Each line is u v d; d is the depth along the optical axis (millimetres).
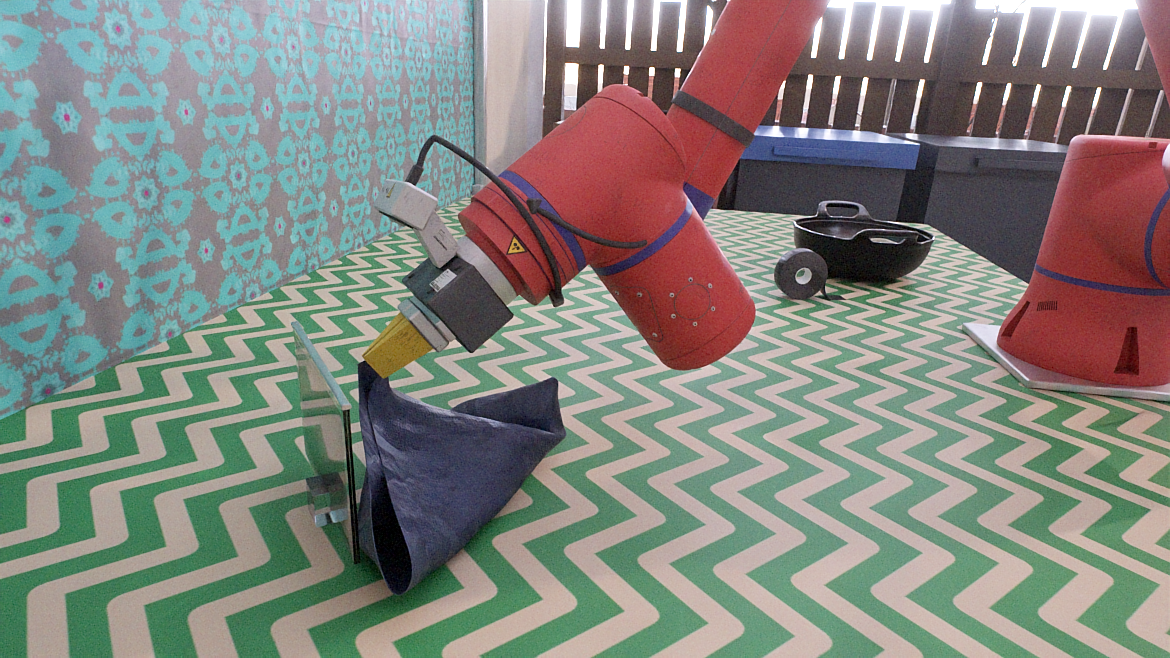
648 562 517
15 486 570
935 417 778
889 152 2273
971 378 893
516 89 2630
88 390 738
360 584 481
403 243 1436
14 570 479
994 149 2225
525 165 528
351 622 448
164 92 836
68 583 469
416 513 476
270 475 602
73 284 736
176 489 576
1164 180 781
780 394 816
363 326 961
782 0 636
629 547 533
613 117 530
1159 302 851
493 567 504
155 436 655
